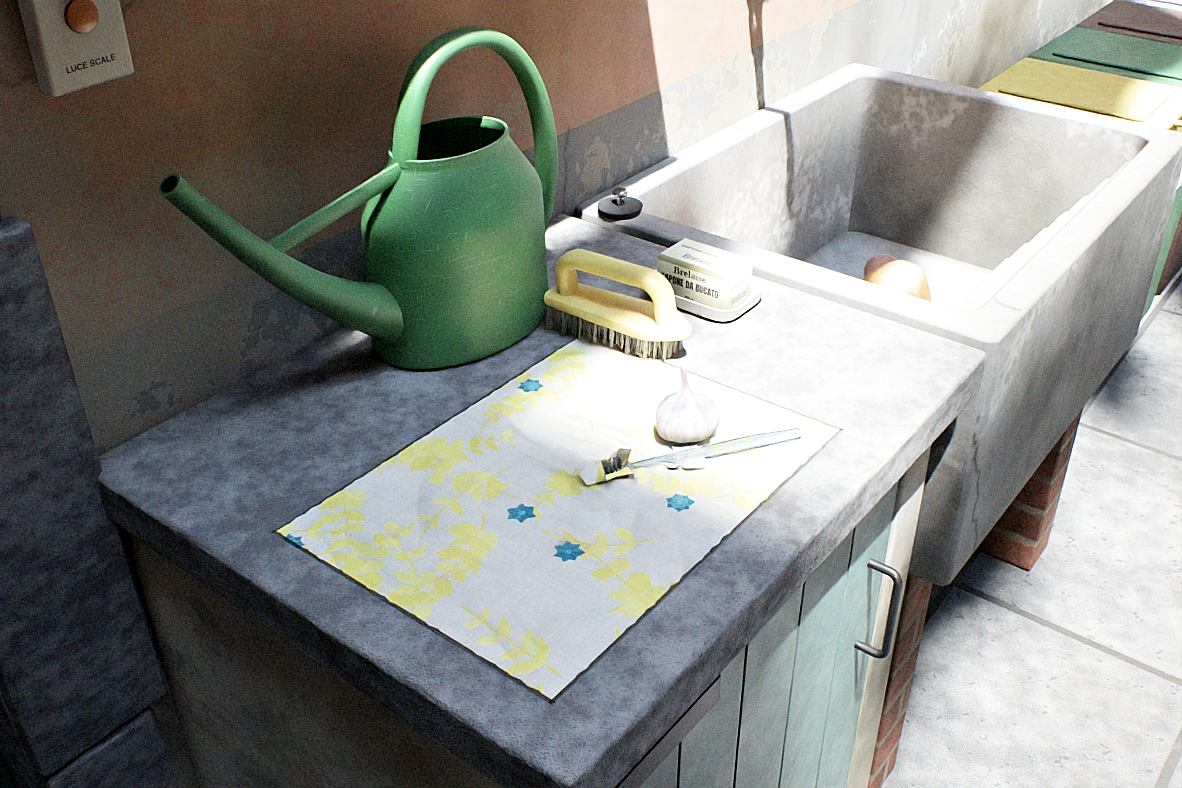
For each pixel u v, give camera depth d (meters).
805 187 1.882
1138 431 2.443
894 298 1.263
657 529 0.936
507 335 1.166
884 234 2.024
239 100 1.027
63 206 0.927
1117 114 2.207
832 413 1.076
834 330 1.205
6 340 0.893
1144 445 2.401
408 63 1.174
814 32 1.837
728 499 0.969
